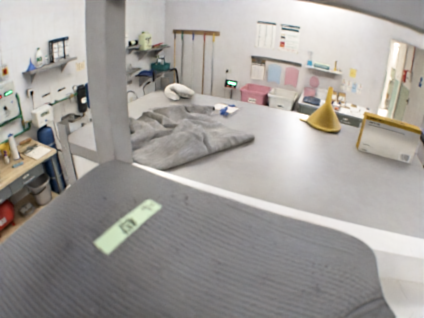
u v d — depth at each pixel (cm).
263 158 52.3
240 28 388.6
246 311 14.8
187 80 465.4
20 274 12.1
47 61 234.6
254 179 45.9
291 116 73.8
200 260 17.5
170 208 20.6
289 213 31.7
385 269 26.4
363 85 351.0
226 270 17.2
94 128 35.0
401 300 23.2
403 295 23.7
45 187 230.9
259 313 14.7
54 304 11.4
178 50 445.5
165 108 63.1
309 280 16.9
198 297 15.2
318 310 15.0
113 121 33.6
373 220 36.7
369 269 18.5
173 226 19.2
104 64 29.5
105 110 32.6
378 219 36.9
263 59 397.6
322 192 43.2
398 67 524.1
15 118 215.2
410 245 25.7
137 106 74.7
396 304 22.8
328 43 346.4
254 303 15.3
